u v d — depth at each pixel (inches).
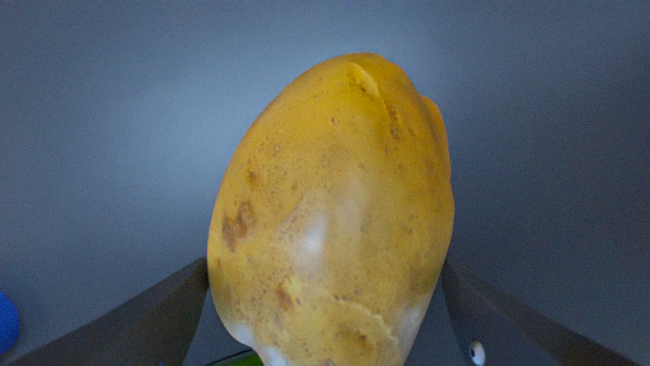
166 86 13.27
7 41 13.06
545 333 3.21
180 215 13.87
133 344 3.32
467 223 13.93
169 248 14.03
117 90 13.29
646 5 12.94
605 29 13.04
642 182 13.74
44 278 14.18
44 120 13.42
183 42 13.08
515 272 14.18
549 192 13.78
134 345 3.33
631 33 13.06
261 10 12.95
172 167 13.64
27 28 13.01
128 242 14.00
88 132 13.47
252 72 13.21
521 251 14.07
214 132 13.48
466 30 13.04
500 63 13.19
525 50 13.13
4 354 14.57
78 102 13.34
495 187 13.76
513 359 3.37
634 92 13.32
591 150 13.59
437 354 14.60
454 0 12.91
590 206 13.85
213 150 13.56
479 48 13.12
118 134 13.48
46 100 13.33
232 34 13.05
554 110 13.40
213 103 13.35
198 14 12.96
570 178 13.72
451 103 13.36
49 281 14.19
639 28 13.04
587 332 14.49
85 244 14.01
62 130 13.46
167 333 3.86
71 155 13.58
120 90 13.29
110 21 12.98
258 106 13.37
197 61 13.16
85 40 13.06
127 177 13.69
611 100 13.36
